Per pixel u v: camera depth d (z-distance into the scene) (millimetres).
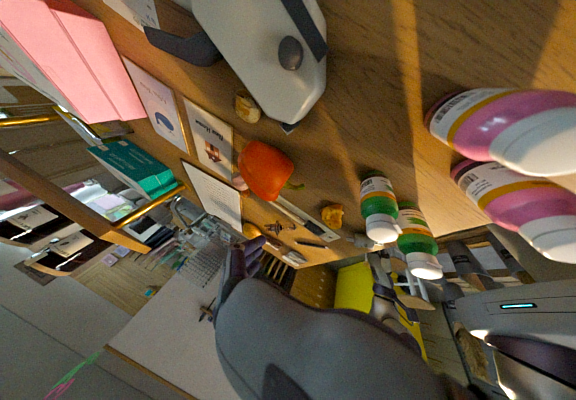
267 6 85
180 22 145
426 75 101
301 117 140
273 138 197
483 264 1020
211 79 175
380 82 114
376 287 378
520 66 82
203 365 1569
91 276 3258
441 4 80
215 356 1647
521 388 230
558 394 202
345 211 234
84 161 1899
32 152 1625
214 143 254
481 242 782
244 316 64
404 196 172
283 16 85
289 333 56
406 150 138
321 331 54
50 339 2570
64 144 1817
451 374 1243
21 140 1502
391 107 121
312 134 169
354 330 52
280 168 166
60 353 2463
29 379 1940
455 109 83
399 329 282
